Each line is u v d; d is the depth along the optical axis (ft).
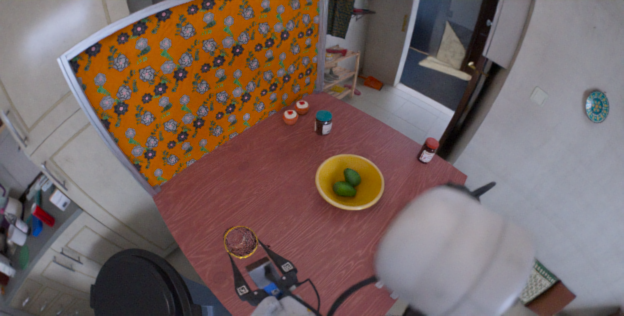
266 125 3.591
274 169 3.005
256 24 2.403
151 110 2.075
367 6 6.932
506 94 2.253
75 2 0.691
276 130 3.512
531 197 2.606
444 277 0.300
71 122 1.384
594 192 1.303
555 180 2.055
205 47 2.129
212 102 2.715
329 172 2.737
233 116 3.152
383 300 1.894
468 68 11.332
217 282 1.987
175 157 2.734
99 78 1.346
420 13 11.173
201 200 2.648
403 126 7.347
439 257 0.319
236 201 2.665
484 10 7.787
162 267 2.121
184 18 1.691
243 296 1.243
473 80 3.727
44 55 0.717
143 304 1.659
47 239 1.353
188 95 2.367
